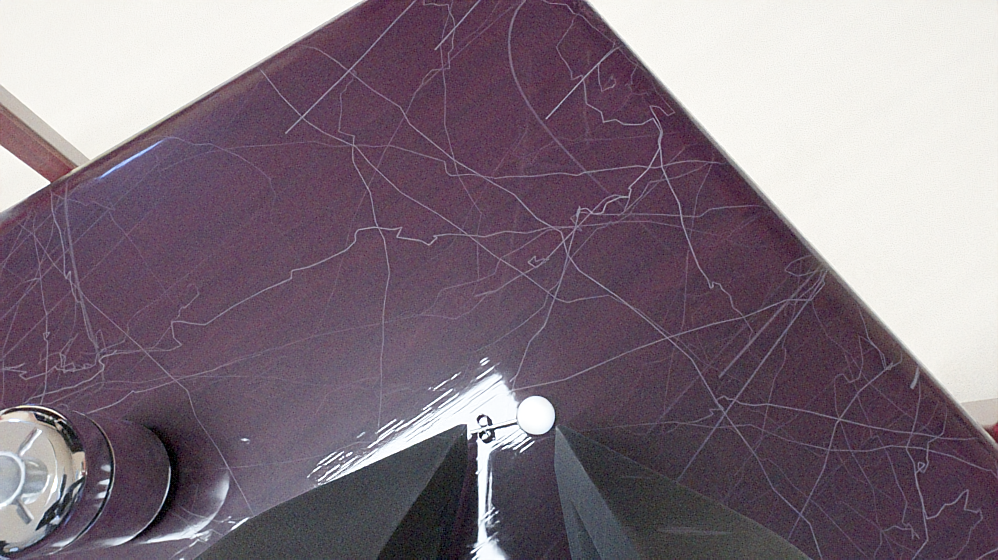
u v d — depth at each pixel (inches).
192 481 6.00
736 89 32.62
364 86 7.15
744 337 6.10
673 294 6.26
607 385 6.04
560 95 6.98
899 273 29.39
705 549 3.15
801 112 32.04
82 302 6.59
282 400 6.17
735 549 3.14
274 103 7.15
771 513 5.64
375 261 6.54
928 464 5.69
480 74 7.11
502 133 6.88
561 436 5.23
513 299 6.34
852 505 5.62
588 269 6.38
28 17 36.46
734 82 32.74
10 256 6.78
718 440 5.84
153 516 5.73
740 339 6.10
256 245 6.66
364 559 3.02
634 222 6.50
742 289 6.24
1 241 6.84
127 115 34.21
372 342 6.29
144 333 6.45
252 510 5.89
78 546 5.09
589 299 6.29
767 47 33.22
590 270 6.38
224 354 6.34
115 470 5.10
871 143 31.34
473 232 6.57
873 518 5.58
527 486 5.82
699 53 33.35
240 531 3.23
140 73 34.94
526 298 6.33
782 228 6.49
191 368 6.32
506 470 5.87
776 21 33.65
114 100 34.53
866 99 32.04
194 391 6.25
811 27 33.42
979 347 28.24
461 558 5.67
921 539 5.52
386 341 6.29
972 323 28.56
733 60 33.12
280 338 6.36
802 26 33.47
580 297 6.31
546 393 6.05
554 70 7.07
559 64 7.09
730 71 32.94
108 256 6.72
